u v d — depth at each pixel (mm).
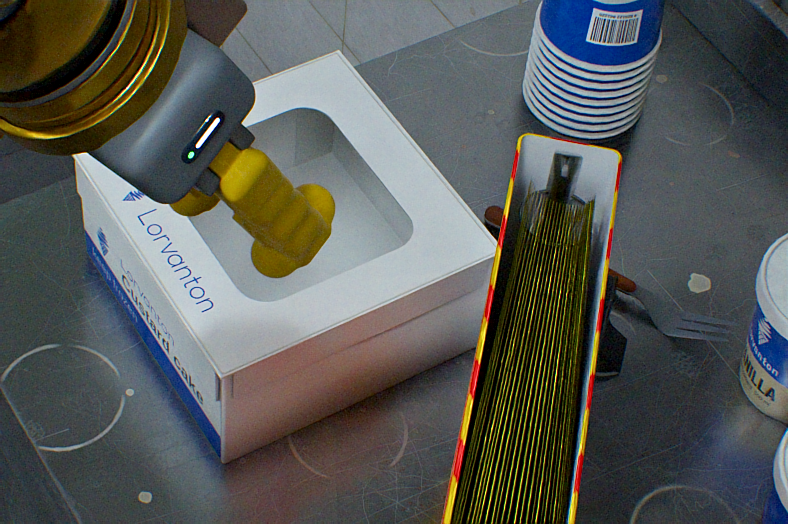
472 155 1293
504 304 824
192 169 526
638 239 1255
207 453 1113
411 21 1906
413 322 1110
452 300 1117
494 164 1289
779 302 1092
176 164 519
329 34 2108
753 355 1145
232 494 1096
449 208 1122
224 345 1041
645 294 1209
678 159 1308
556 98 1293
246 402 1067
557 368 819
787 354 1106
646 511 1112
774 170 1309
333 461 1117
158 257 1078
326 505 1096
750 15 1330
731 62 1376
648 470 1132
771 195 1293
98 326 1168
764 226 1273
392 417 1142
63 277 1191
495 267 830
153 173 513
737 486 1129
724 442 1150
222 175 545
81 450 1106
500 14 1391
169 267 1074
